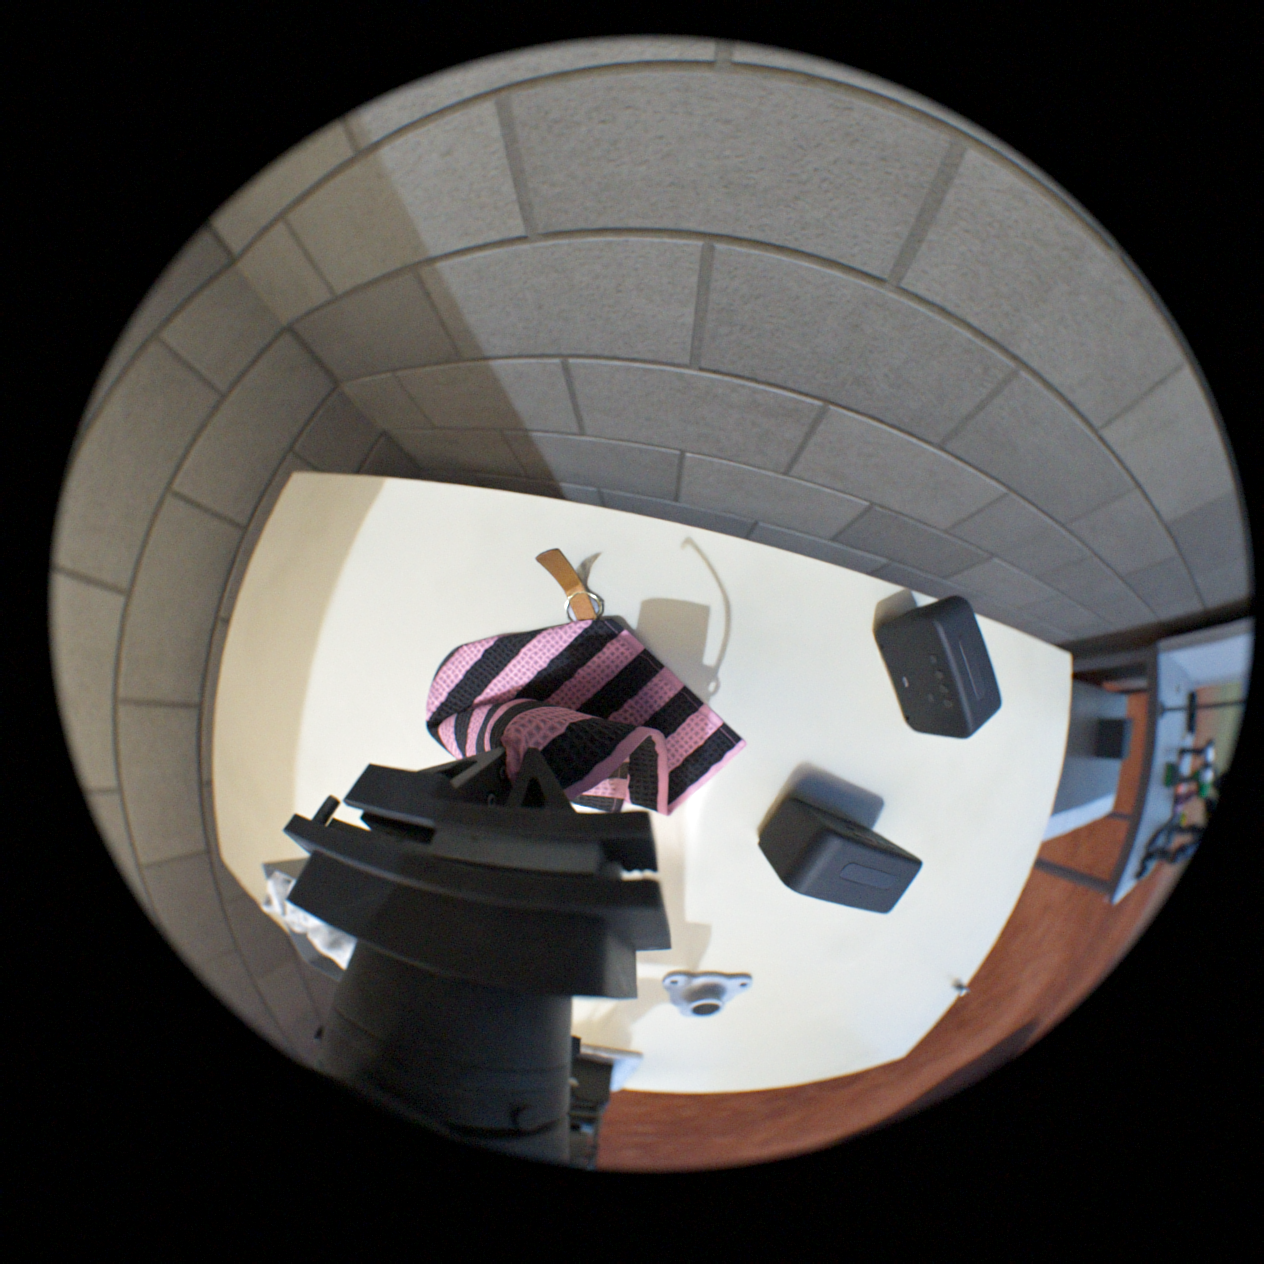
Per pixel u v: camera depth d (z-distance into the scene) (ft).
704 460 1.948
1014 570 1.772
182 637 0.725
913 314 0.646
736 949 0.648
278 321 0.700
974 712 0.567
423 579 0.959
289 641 0.900
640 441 1.898
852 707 0.853
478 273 0.810
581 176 0.419
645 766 0.736
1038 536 1.313
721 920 0.686
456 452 2.349
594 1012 0.553
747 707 0.861
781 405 1.346
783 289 0.766
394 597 0.944
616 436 1.892
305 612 0.932
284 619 0.924
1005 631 0.898
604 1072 0.357
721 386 1.336
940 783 0.771
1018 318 0.404
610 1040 0.494
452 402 1.714
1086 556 1.147
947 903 0.620
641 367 1.320
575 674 0.857
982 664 0.596
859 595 0.938
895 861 0.484
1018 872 0.598
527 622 0.922
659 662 0.874
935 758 0.796
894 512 1.837
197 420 0.533
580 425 1.856
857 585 0.947
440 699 0.787
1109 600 1.304
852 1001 0.509
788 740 0.835
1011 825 0.682
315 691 0.854
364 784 0.206
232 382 0.644
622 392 1.510
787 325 0.915
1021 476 1.026
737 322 0.968
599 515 1.006
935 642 0.642
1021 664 0.861
